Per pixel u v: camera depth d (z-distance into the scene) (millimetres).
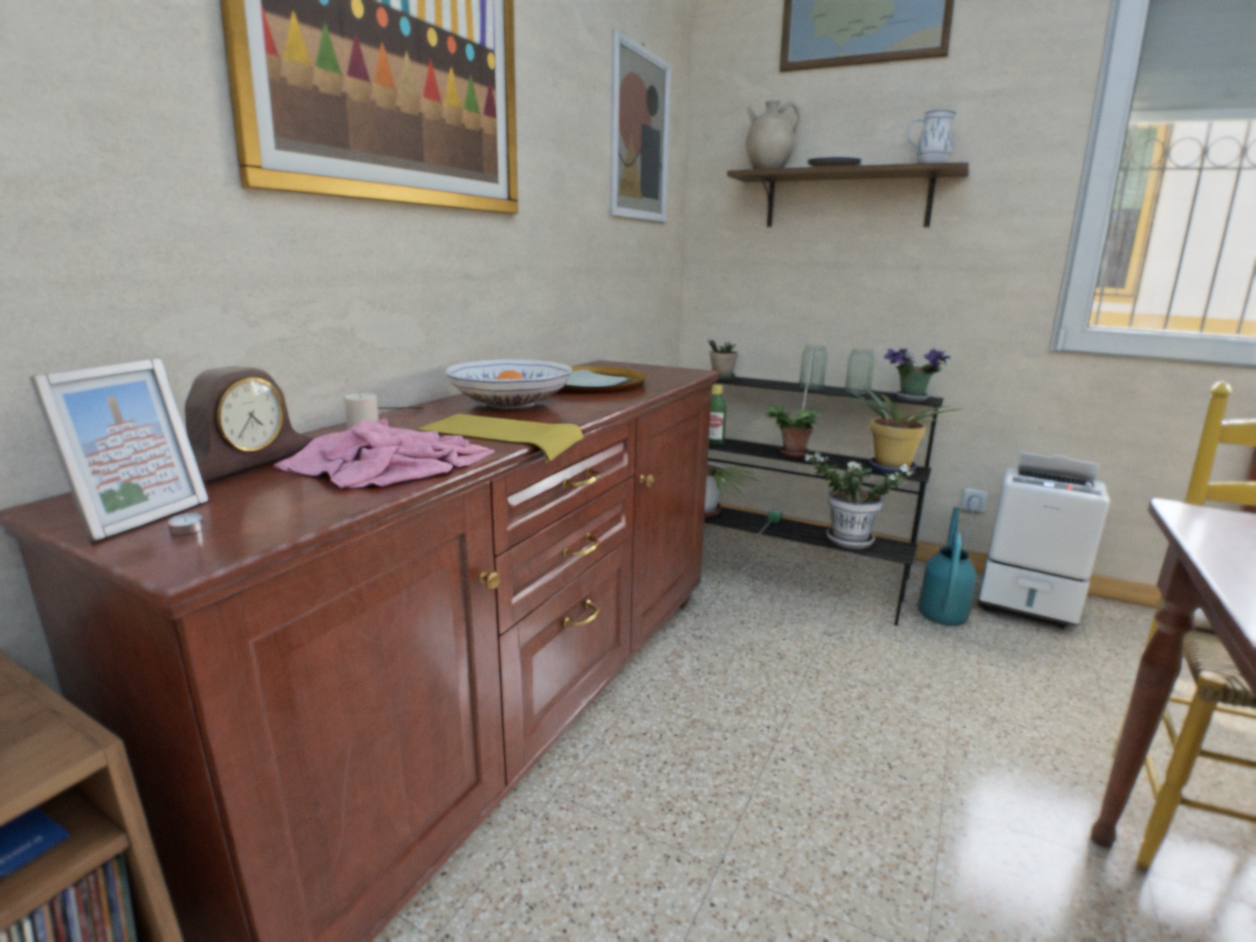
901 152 2367
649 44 2323
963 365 2452
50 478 952
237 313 1170
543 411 1515
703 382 1992
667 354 2888
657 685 1891
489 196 1696
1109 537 2360
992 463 2490
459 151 1575
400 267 1489
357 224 1367
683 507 2065
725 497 3075
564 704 1558
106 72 928
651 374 2029
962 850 1349
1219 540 1042
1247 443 1362
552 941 1159
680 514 2051
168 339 1072
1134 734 1263
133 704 850
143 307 1030
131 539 799
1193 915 1190
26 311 894
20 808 629
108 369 816
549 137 1898
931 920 1199
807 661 2013
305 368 1313
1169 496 2238
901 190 2400
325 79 1231
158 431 875
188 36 1017
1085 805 1460
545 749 1507
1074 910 1211
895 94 2326
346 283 1367
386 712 1027
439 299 1615
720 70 2592
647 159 2432
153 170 1008
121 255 989
